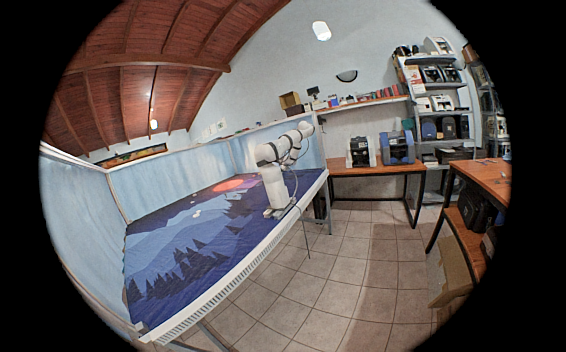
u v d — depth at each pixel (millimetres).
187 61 1697
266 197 906
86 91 668
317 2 1041
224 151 1884
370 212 1572
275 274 1061
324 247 1268
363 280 737
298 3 1181
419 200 891
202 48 1696
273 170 611
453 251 317
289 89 2028
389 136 1100
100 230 285
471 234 216
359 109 1560
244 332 490
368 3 680
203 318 582
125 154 1243
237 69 2423
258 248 447
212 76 2763
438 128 899
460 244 251
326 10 1075
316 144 1261
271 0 1173
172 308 183
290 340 408
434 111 843
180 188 1329
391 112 1321
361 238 1208
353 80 1445
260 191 1048
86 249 127
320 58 1556
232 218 707
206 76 2652
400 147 1037
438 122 868
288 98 2005
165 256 417
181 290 256
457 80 450
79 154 1382
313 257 1174
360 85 1434
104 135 1847
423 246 716
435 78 684
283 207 644
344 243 1231
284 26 1546
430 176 1211
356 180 1930
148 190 1035
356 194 1992
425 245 710
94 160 1843
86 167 293
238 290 909
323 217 1753
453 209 450
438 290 237
